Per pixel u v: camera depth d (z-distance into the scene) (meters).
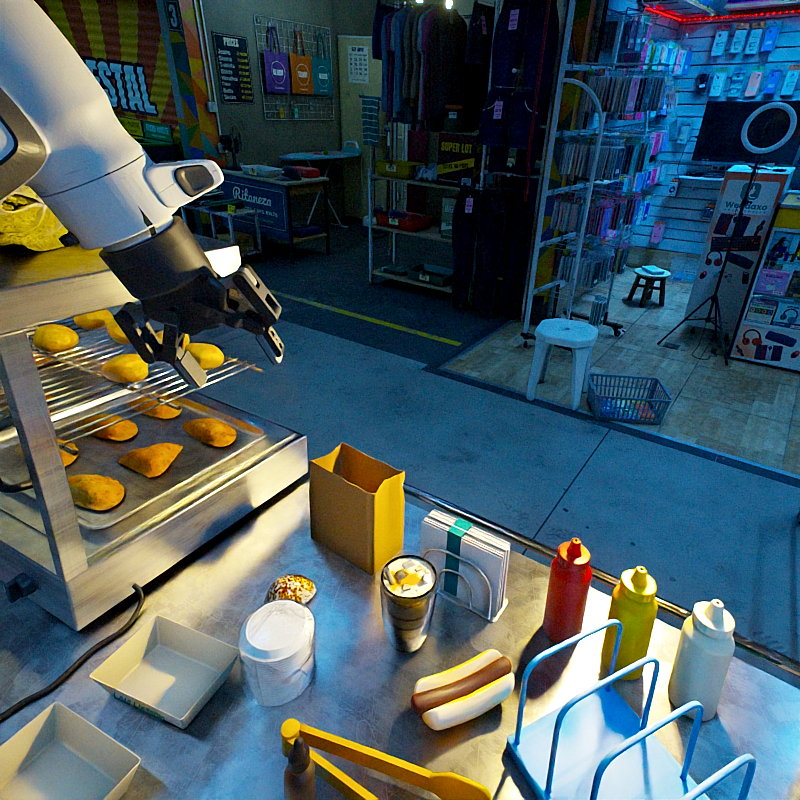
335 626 0.925
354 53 7.176
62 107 0.459
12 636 0.911
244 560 1.041
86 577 0.882
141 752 0.767
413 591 0.839
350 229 7.615
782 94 5.333
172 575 1.009
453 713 0.774
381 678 0.852
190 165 0.532
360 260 6.304
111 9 6.164
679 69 5.326
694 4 4.743
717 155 5.589
